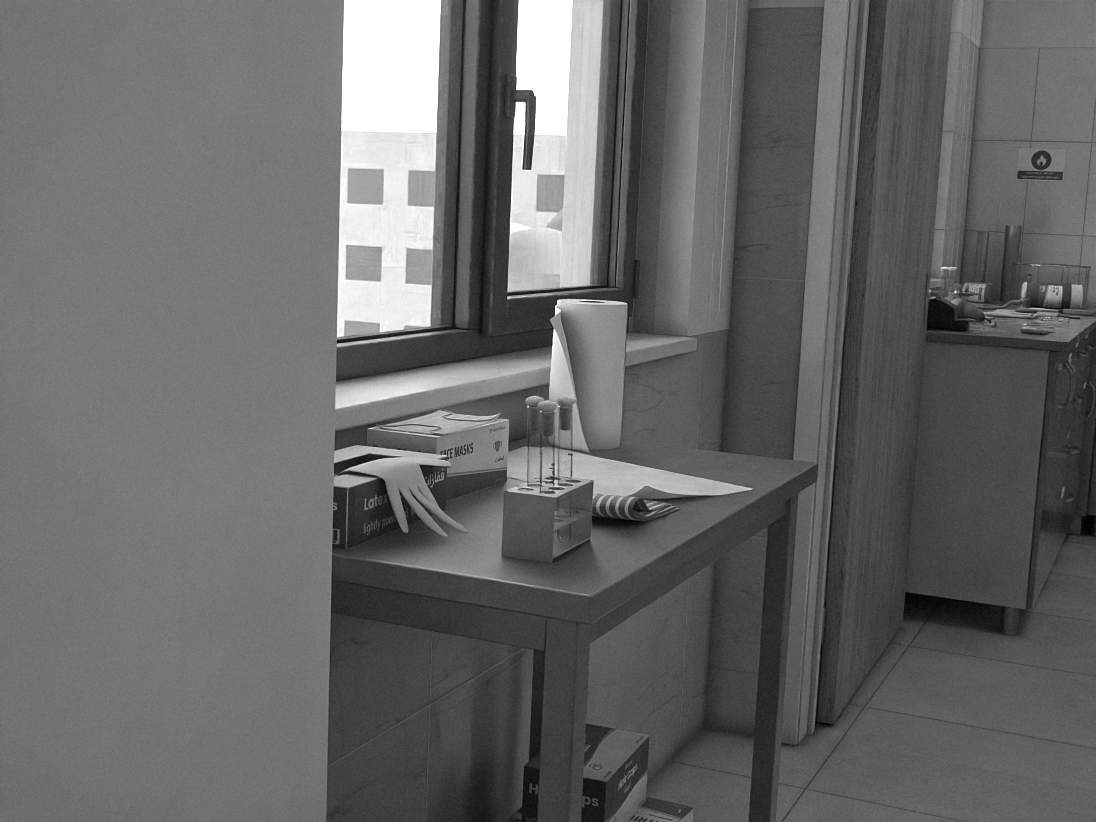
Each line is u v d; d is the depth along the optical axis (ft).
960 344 14.046
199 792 3.909
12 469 3.165
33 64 3.105
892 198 11.569
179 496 3.705
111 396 3.434
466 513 5.625
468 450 5.951
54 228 3.209
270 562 4.111
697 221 9.933
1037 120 20.517
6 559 3.175
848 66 10.323
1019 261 20.832
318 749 4.448
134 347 3.491
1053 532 15.572
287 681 4.252
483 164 7.779
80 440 3.352
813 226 10.463
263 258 3.937
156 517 3.630
